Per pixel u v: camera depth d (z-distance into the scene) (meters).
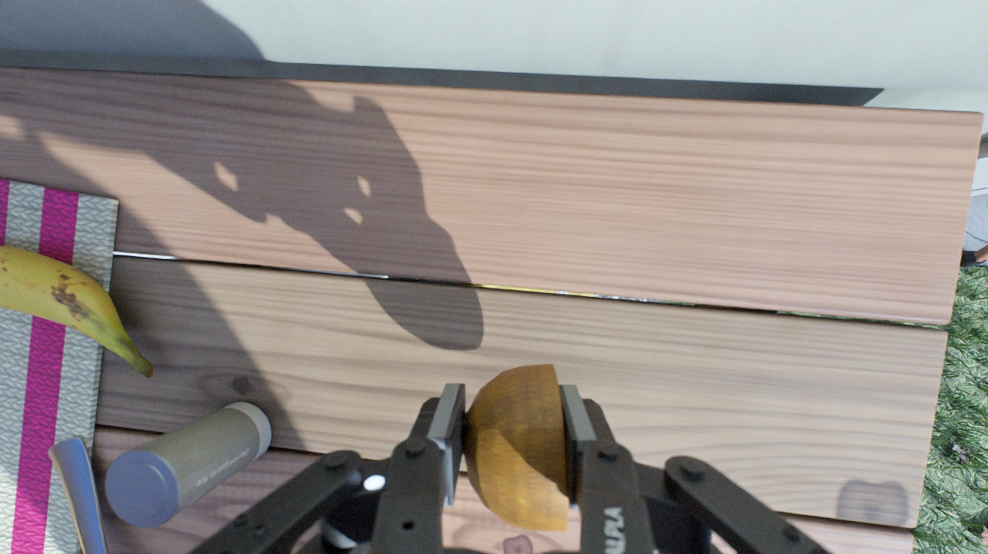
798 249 0.190
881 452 0.192
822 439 0.194
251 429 0.203
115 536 0.232
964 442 0.972
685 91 0.224
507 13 0.161
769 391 0.195
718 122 0.189
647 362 0.199
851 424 0.193
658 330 0.198
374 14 0.168
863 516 0.195
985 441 0.987
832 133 0.185
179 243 0.217
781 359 0.194
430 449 0.102
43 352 0.225
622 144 0.194
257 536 0.075
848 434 0.193
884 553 0.195
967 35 0.150
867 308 0.189
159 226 0.218
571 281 0.200
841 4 0.141
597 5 0.152
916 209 0.184
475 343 0.206
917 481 0.191
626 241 0.197
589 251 0.198
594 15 0.157
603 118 0.194
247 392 0.219
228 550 0.071
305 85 0.206
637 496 0.085
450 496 0.113
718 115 0.189
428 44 0.184
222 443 0.185
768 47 0.166
